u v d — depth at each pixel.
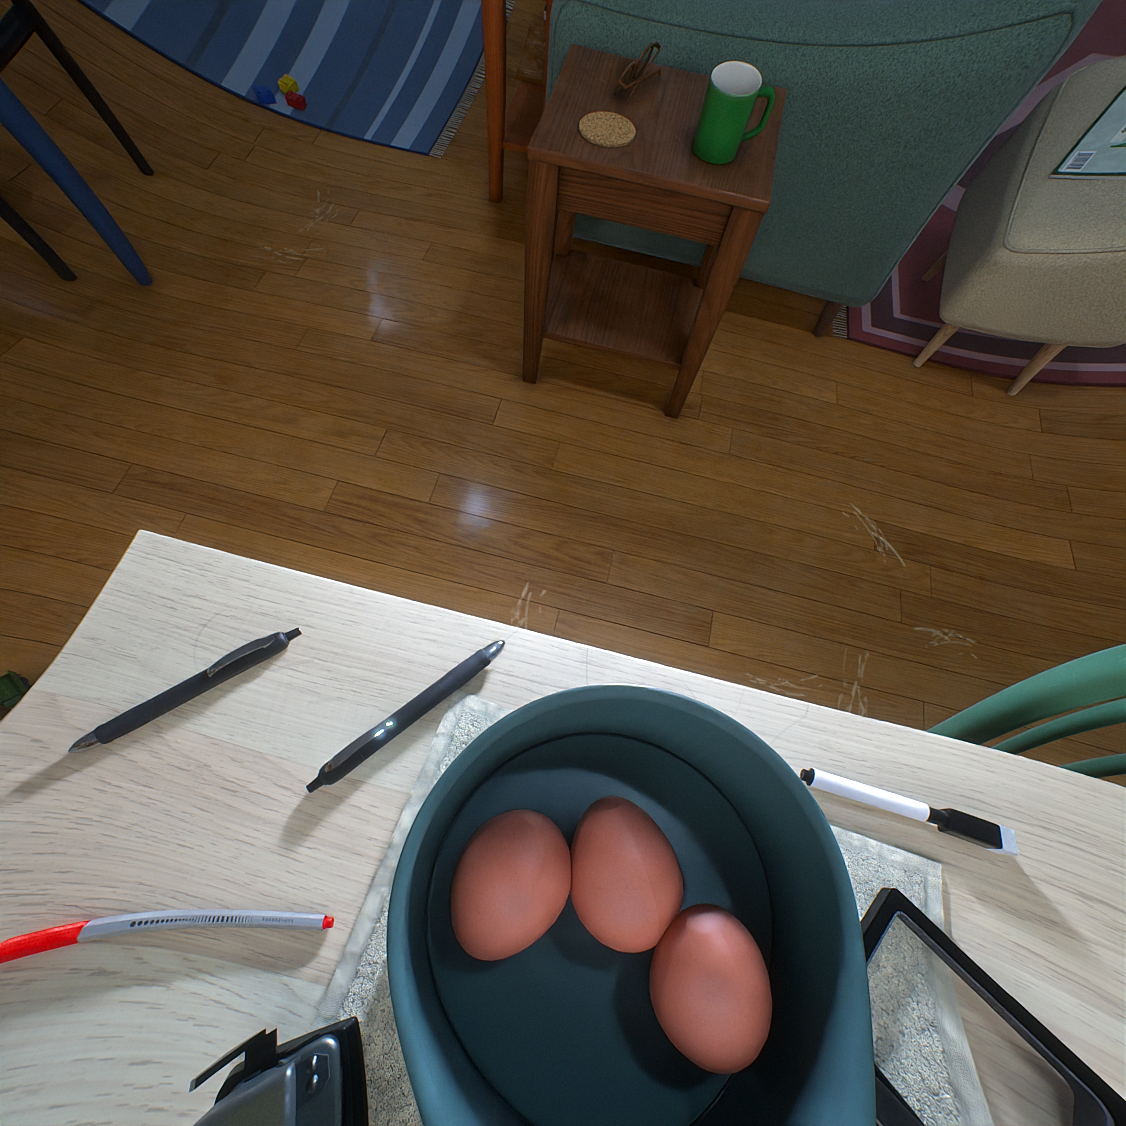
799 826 0.303
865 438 1.509
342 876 0.349
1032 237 1.323
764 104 1.104
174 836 0.350
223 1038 0.314
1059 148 1.415
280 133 1.873
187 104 1.863
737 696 0.415
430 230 1.727
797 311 1.698
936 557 1.370
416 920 0.298
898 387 1.601
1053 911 0.373
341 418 1.408
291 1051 0.300
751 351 1.610
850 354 1.640
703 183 0.986
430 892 0.332
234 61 1.962
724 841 0.355
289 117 1.904
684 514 1.366
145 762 0.366
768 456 1.457
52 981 0.324
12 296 1.482
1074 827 0.395
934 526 1.408
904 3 1.126
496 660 0.413
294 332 1.515
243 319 1.523
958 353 1.673
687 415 1.493
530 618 1.227
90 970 0.324
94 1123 0.307
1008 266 1.337
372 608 0.423
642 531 1.338
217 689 0.390
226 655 0.381
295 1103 0.270
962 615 1.309
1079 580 1.372
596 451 1.424
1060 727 0.531
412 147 1.896
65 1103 0.309
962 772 0.403
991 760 0.409
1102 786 0.409
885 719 1.191
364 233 1.702
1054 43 1.134
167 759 0.368
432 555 1.272
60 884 0.338
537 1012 0.310
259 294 1.566
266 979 0.324
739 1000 0.267
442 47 2.148
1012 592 1.345
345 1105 0.298
